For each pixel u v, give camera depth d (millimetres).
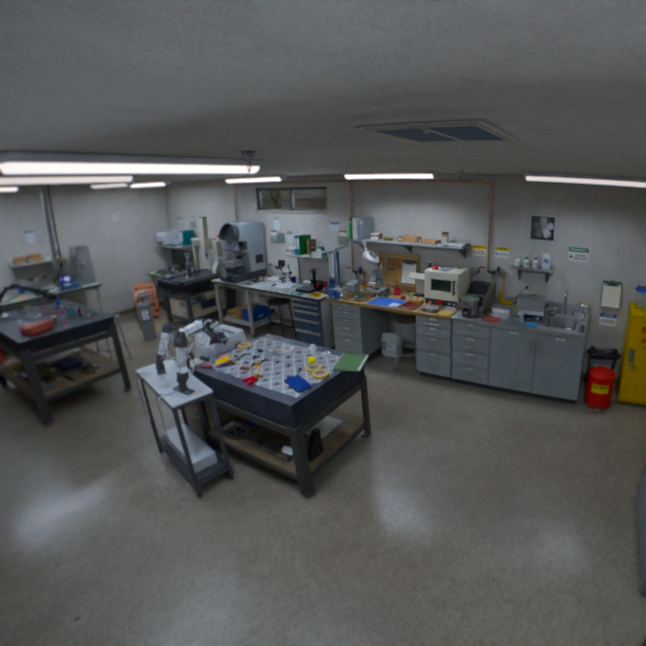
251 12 302
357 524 2513
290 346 3358
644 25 321
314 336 5222
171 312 6026
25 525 2035
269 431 3158
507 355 4281
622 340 4532
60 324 3326
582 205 4347
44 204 3625
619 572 2159
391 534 2451
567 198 4386
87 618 1585
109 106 591
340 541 2353
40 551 1886
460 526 2555
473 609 1938
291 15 316
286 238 5943
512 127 1010
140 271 6533
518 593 2042
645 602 1945
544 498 2837
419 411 4036
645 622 1826
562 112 770
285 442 3035
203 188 6426
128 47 347
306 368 2988
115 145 1109
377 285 5459
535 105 719
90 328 3445
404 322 4841
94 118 676
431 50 427
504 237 4745
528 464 3244
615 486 2944
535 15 323
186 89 535
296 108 744
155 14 283
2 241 4415
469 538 2451
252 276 5924
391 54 440
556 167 2734
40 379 3313
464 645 1733
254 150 1571
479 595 2027
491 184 4603
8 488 2294
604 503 2764
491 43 401
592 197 4288
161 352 2780
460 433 3681
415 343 4881
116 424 3265
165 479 2684
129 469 2722
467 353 4442
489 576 2158
